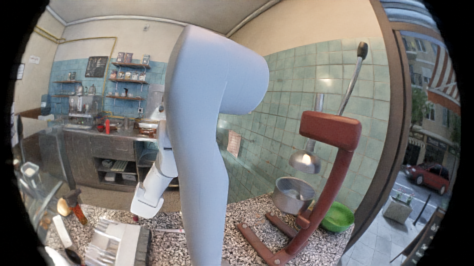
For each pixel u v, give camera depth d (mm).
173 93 64
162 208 1258
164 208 1272
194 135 76
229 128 1667
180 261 200
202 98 71
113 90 1311
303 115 289
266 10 1098
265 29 1128
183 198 87
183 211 90
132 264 106
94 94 972
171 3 1020
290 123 872
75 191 127
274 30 1009
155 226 295
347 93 241
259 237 350
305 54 742
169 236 278
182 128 74
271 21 1038
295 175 786
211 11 1294
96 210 202
